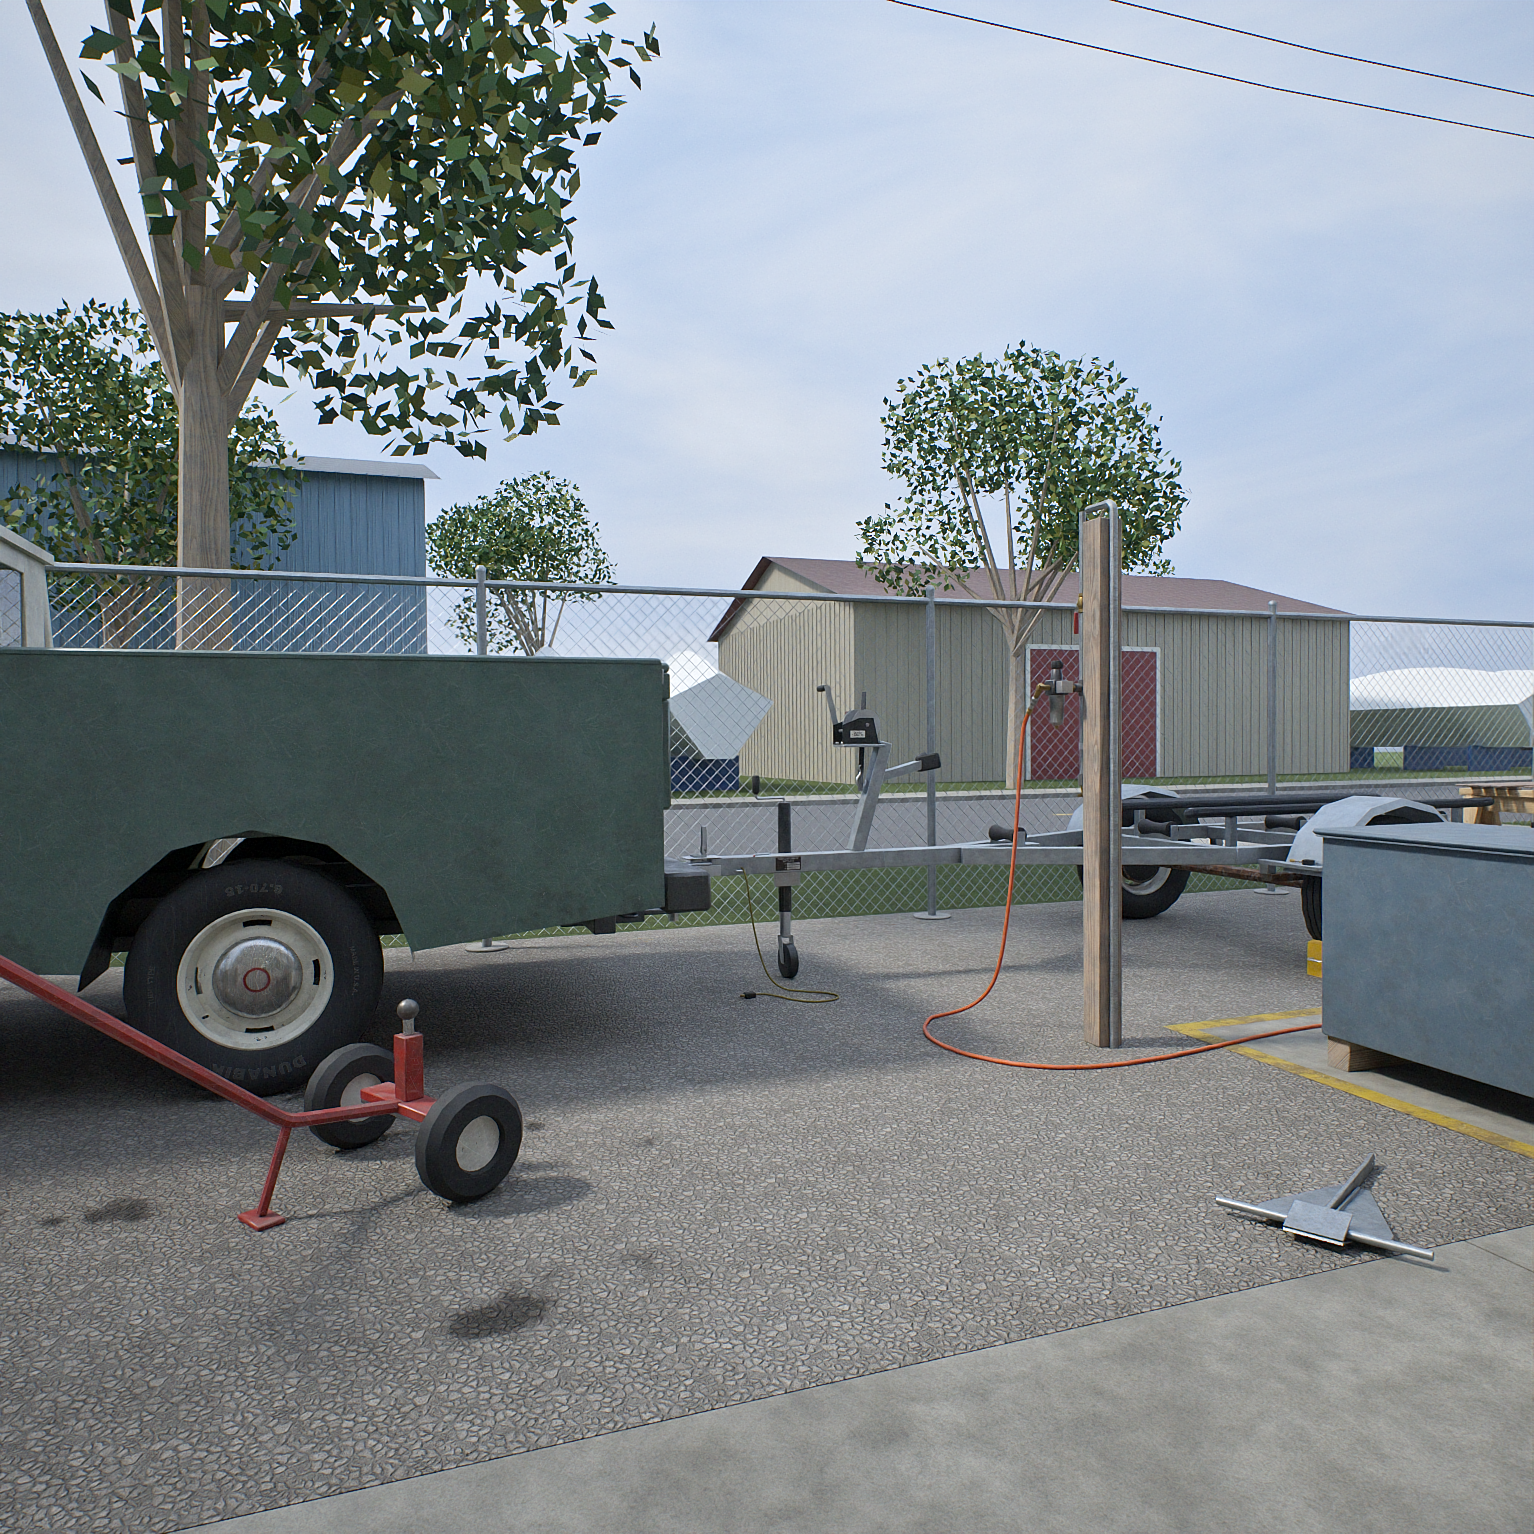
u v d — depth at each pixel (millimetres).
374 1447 1573
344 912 3189
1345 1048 3293
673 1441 1580
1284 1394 1679
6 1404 1685
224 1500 1465
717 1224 2291
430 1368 1771
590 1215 2341
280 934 3175
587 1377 1742
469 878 3253
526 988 4532
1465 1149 2667
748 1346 1827
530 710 3302
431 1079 3307
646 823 3432
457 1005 4247
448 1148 2345
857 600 6055
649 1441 1581
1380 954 3149
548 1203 2405
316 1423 1630
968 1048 3585
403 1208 2386
